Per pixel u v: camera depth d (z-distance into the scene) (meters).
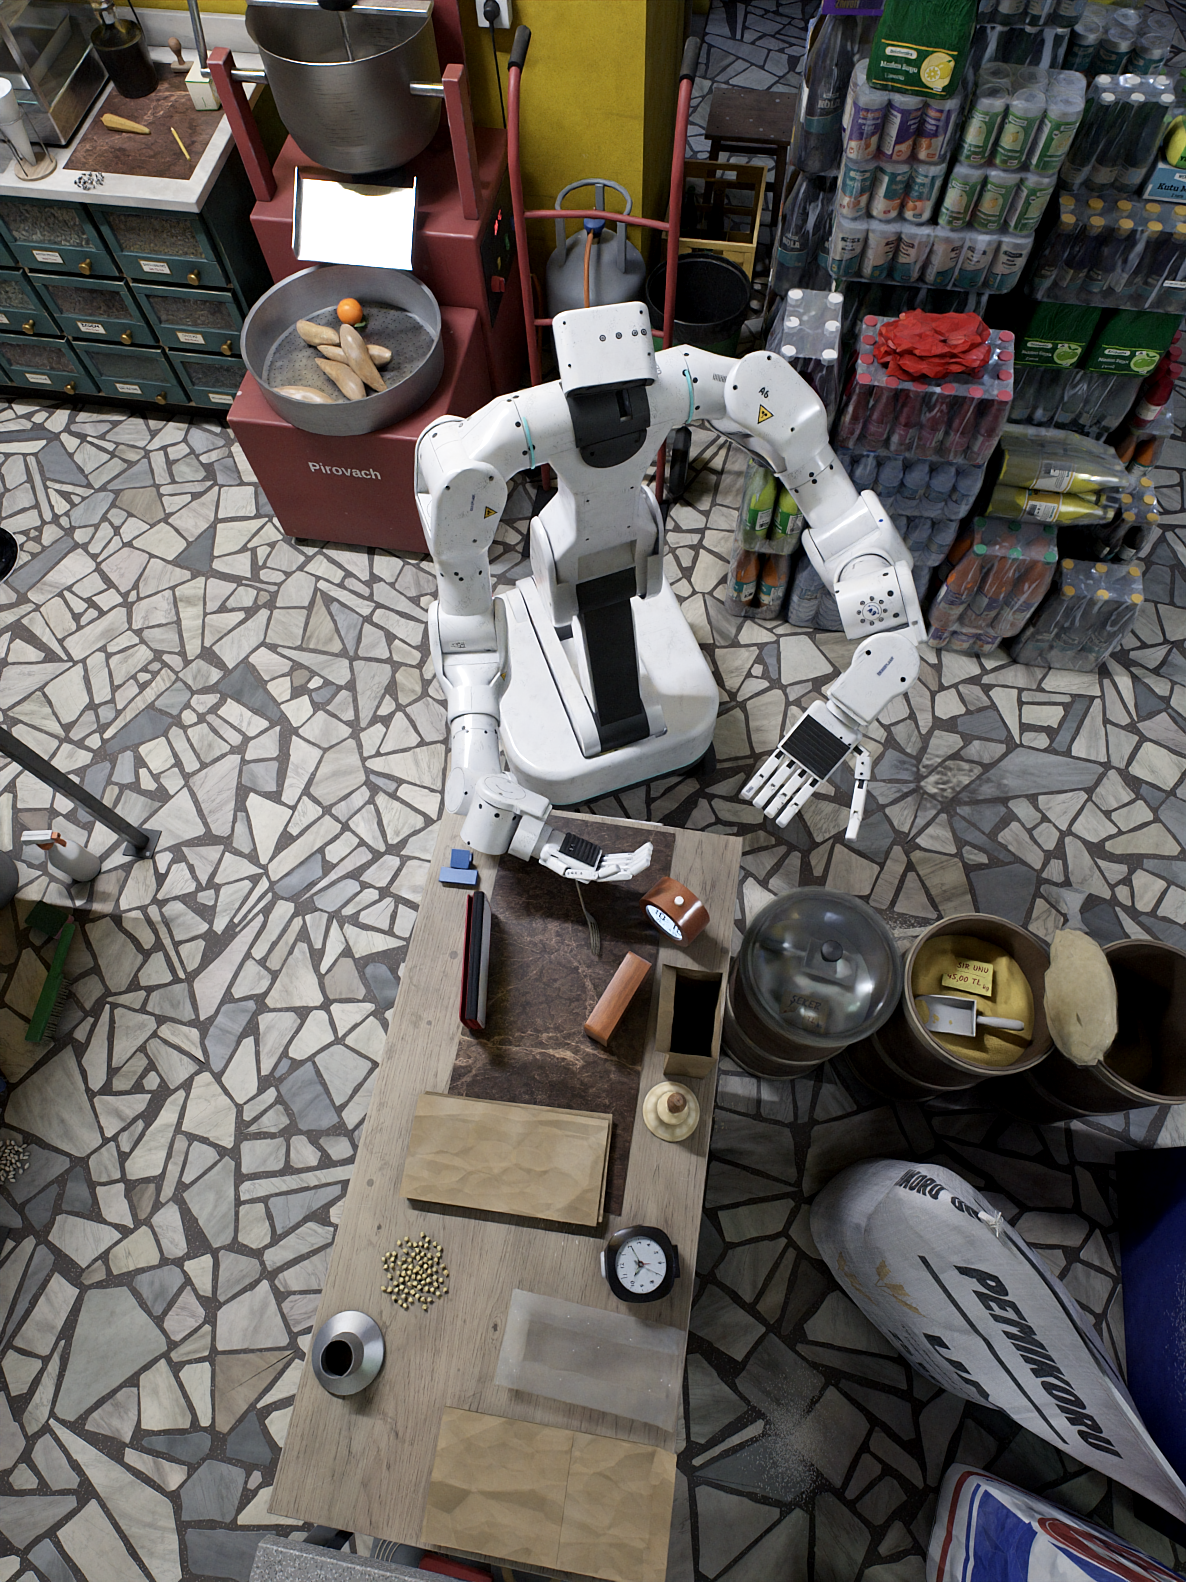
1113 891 2.293
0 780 2.493
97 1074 2.175
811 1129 2.088
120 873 2.377
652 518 1.594
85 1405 1.907
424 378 2.275
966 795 2.405
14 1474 1.862
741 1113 2.106
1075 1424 1.410
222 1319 1.964
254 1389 1.911
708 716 2.094
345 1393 1.197
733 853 1.491
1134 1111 2.086
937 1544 1.723
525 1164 1.291
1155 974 1.770
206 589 2.732
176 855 2.394
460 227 2.299
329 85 2.004
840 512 1.391
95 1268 2.009
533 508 2.812
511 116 1.886
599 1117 1.317
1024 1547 1.434
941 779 2.425
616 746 2.066
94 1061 2.187
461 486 1.268
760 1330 1.932
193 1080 2.165
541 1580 1.572
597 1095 1.344
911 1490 1.817
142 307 2.582
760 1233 2.005
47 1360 1.942
